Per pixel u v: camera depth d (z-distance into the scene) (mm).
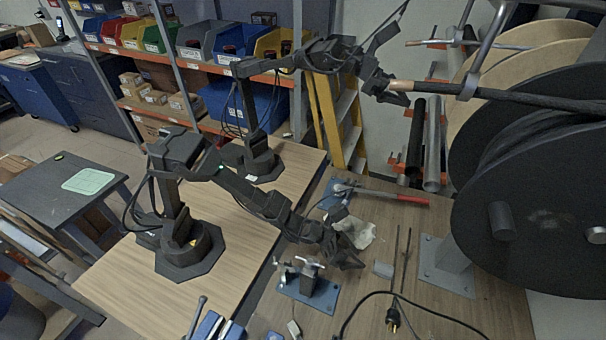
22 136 2707
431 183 1044
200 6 1828
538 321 586
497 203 300
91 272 720
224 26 1516
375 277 671
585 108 265
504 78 414
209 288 688
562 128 294
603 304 440
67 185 1058
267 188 971
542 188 272
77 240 1010
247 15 1731
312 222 621
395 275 676
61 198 1007
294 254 720
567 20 434
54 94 2455
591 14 602
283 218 564
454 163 441
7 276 1495
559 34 450
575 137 230
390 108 1744
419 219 815
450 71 839
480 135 394
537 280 358
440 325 587
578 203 266
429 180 978
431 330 580
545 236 307
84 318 1266
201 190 962
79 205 980
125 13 1934
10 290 1111
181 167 447
